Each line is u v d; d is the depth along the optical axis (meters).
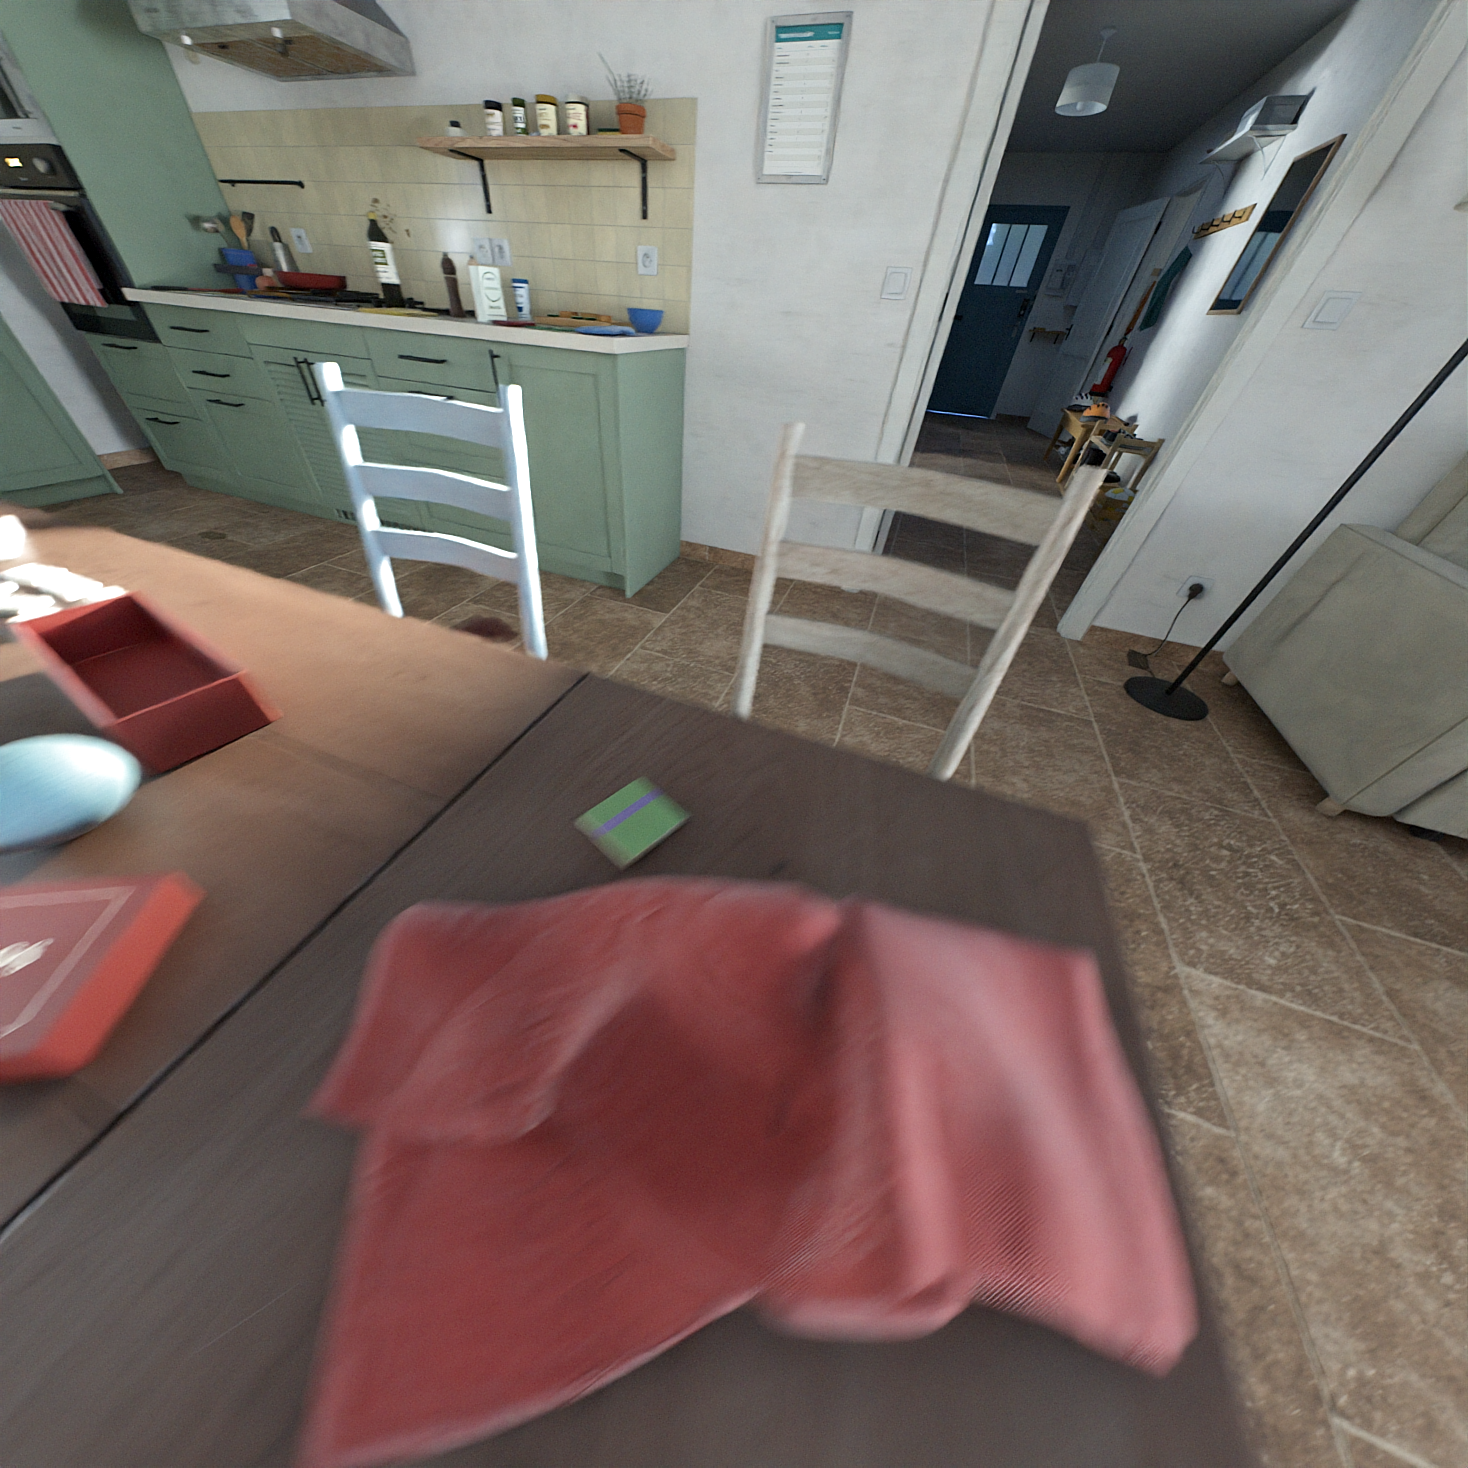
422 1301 0.164
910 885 0.303
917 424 1.988
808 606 2.225
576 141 1.611
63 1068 0.204
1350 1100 0.880
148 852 0.287
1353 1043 0.953
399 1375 0.153
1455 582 1.237
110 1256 0.170
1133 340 4.532
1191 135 4.662
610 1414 0.153
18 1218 0.178
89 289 2.136
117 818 0.303
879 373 1.840
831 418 1.982
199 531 2.450
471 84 1.771
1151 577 1.911
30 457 2.464
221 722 0.348
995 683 0.677
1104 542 2.837
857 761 0.384
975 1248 0.150
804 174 1.600
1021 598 0.617
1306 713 1.513
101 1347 0.156
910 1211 0.140
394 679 0.424
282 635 0.465
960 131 1.438
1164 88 3.863
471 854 0.299
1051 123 4.684
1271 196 2.994
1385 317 1.363
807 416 2.008
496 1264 0.172
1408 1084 0.905
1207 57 3.396
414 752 0.360
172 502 2.721
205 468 2.700
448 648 0.465
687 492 2.380
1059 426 4.813
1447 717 1.163
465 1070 0.200
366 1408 0.148
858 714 1.645
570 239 1.933
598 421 1.768
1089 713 1.728
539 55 1.662
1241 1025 0.966
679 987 0.203
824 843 0.323
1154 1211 0.194
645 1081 0.185
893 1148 0.151
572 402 1.761
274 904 0.268
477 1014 0.213
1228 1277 0.704
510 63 1.700
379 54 1.691
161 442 2.716
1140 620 2.011
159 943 0.244
